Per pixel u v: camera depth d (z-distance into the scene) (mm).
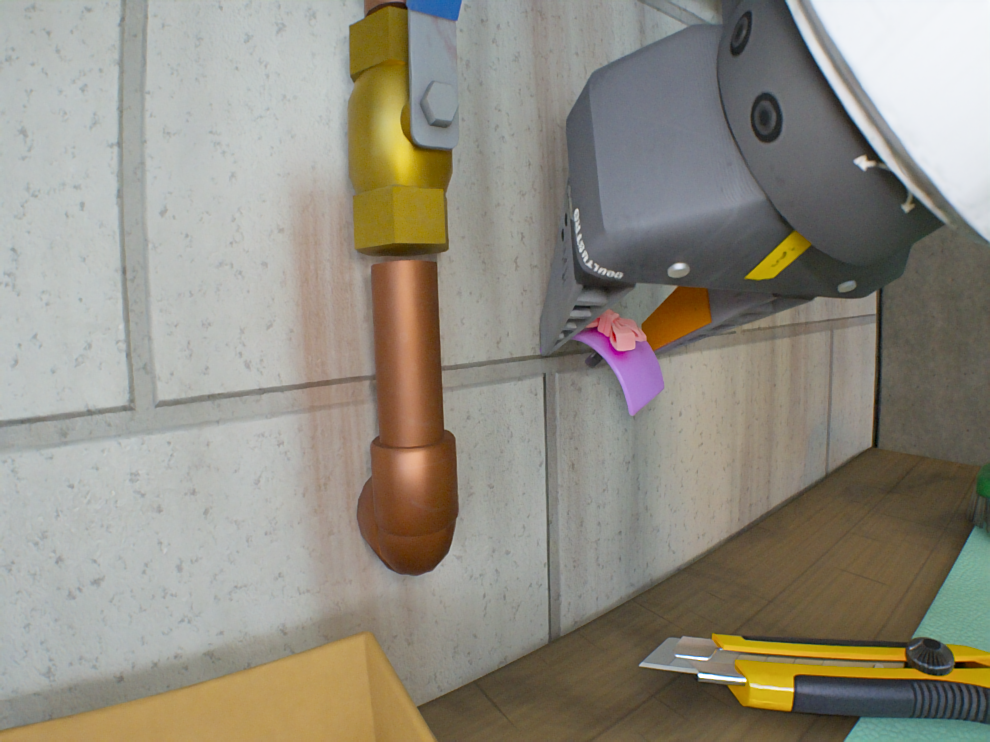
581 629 292
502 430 267
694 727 210
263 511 202
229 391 192
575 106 131
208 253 185
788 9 80
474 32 245
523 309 270
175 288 179
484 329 258
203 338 186
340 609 222
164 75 171
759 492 424
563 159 281
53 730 120
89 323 162
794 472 463
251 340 196
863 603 278
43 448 154
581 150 127
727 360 382
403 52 167
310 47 201
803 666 209
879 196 81
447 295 245
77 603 161
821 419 494
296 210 203
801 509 424
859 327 548
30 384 151
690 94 108
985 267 470
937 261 517
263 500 201
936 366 527
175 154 175
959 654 190
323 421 214
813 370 475
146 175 170
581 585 306
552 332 212
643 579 339
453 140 161
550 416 285
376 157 167
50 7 145
